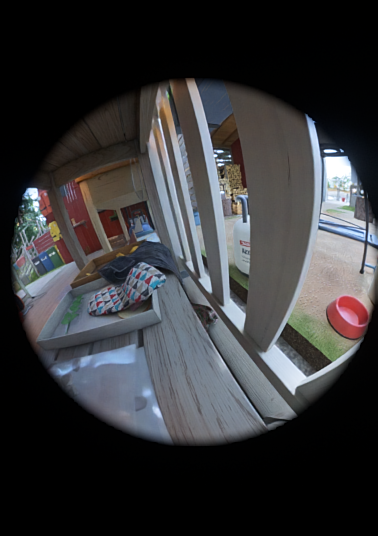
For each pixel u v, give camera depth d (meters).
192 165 0.196
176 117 0.252
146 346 0.130
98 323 0.164
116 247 1.918
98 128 0.184
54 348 0.110
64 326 0.157
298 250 0.086
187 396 0.077
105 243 0.602
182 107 0.127
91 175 0.425
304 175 0.057
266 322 0.157
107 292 0.219
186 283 0.674
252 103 0.052
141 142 0.276
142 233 1.230
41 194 1.133
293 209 0.078
